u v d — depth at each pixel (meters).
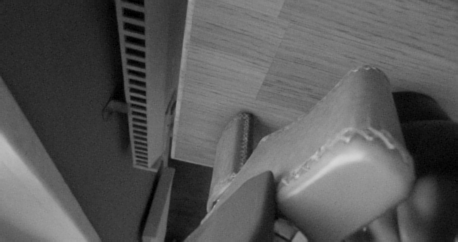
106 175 0.575
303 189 0.076
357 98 0.094
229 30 0.220
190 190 2.189
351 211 0.072
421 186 0.164
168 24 0.407
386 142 0.065
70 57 0.321
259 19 0.209
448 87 0.240
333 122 0.091
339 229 0.077
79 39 0.331
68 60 0.318
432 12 0.191
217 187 0.257
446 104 0.256
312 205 0.077
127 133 0.667
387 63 0.228
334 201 0.073
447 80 0.235
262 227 0.067
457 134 0.180
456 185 0.156
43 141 0.306
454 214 0.155
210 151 0.368
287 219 0.083
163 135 0.662
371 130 0.070
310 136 0.108
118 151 0.624
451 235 0.155
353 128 0.072
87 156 0.446
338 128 0.080
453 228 0.155
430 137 0.184
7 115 0.202
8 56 0.226
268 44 0.226
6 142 0.213
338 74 0.243
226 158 0.268
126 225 0.938
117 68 0.488
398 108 0.233
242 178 0.136
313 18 0.204
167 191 1.389
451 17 0.192
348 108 0.089
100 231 0.629
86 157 0.442
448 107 0.259
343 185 0.070
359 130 0.070
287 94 0.269
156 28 0.381
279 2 0.197
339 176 0.069
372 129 0.070
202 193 2.209
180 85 0.278
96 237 0.509
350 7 0.194
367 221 0.072
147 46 0.388
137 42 0.392
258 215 0.072
